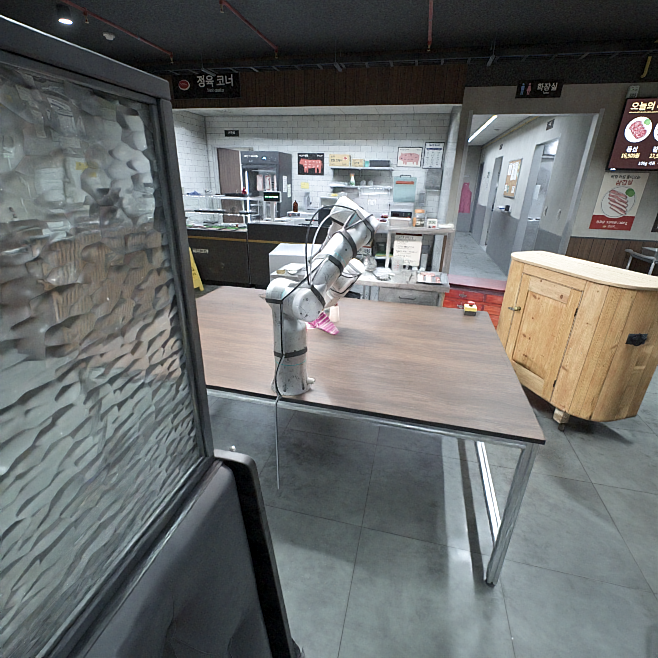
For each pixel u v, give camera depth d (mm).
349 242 1290
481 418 1278
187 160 6702
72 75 294
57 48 275
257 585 699
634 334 2025
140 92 364
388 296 2627
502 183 7726
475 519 1780
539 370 2502
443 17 3038
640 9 2814
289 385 1380
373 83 3984
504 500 1891
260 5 2911
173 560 449
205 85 4380
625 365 2103
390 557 1590
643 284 1961
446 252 2801
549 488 1973
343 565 1552
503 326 2782
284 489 1923
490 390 1452
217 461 592
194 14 3104
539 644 1303
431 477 2026
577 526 1757
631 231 3925
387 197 6806
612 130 3651
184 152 6594
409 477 2022
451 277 3960
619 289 1981
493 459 2170
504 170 7677
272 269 3308
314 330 1982
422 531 1712
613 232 3967
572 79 3579
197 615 501
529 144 6002
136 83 352
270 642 762
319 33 3440
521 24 3133
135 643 376
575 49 3232
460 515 1799
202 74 4343
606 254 4059
